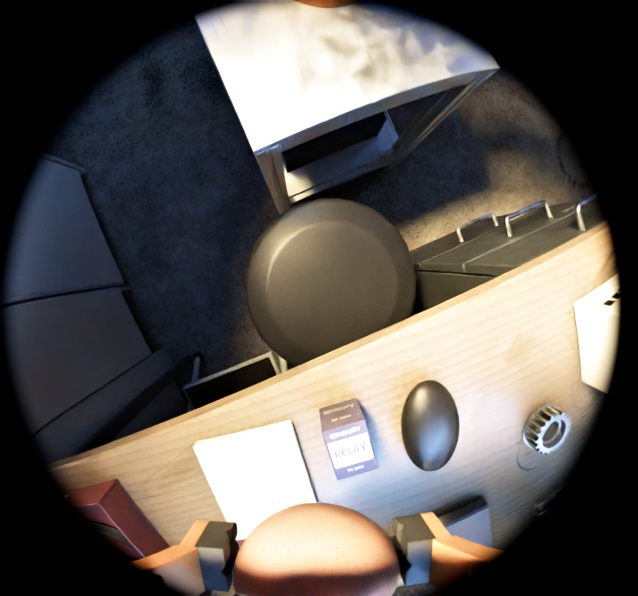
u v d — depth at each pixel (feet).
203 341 3.316
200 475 0.918
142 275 3.160
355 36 1.132
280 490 0.904
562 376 0.915
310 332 1.624
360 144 2.564
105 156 2.914
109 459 0.899
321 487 0.942
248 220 3.110
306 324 1.615
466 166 3.093
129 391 2.423
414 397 0.815
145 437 0.896
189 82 2.824
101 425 1.957
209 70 2.811
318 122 1.200
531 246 1.210
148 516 0.946
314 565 0.217
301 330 1.620
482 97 2.955
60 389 1.723
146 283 3.177
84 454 0.950
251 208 3.090
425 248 2.651
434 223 3.191
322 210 1.538
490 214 2.126
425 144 3.039
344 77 1.167
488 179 3.125
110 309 2.598
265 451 0.877
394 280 1.594
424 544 0.241
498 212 3.194
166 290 3.200
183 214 3.070
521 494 1.001
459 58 1.158
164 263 3.149
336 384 0.880
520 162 3.099
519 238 1.468
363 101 1.188
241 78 1.151
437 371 0.886
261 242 1.570
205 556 0.240
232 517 0.918
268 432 0.866
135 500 0.932
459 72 1.172
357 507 0.964
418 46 1.146
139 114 2.855
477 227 2.523
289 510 0.283
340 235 1.541
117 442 0.946
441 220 3.188
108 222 3.042
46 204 2.133
